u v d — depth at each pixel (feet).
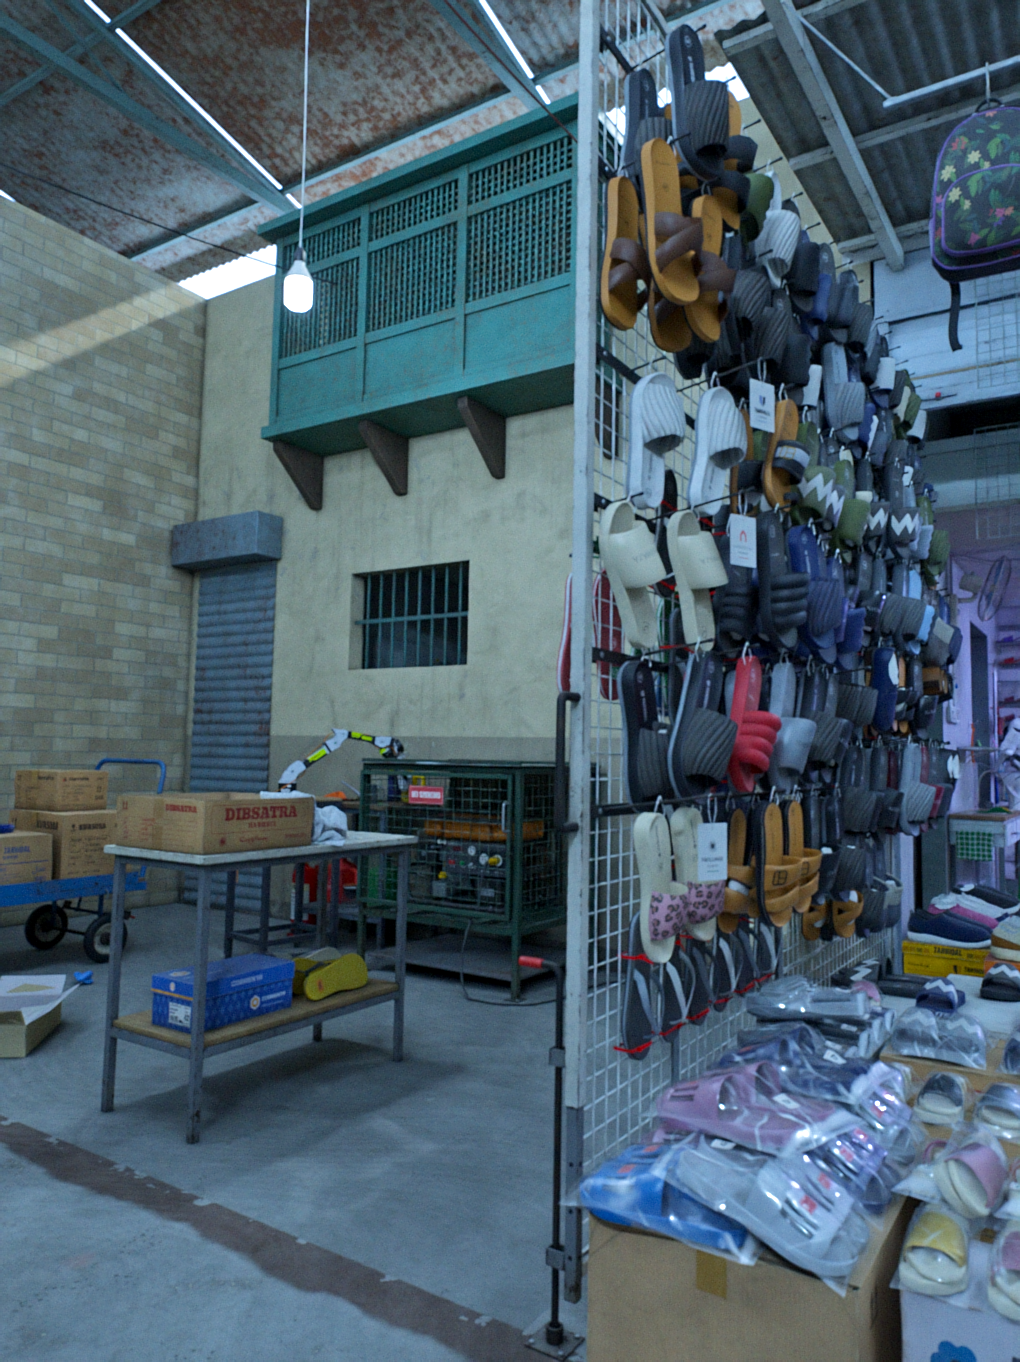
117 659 20.242
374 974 14.799
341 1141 8.422
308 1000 9.932
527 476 17.051
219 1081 9.884
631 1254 4.950
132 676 20.533
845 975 9.264
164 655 21.230
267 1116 8.964
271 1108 9.166
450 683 17.615
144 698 20.766
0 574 18.197
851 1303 4.358
